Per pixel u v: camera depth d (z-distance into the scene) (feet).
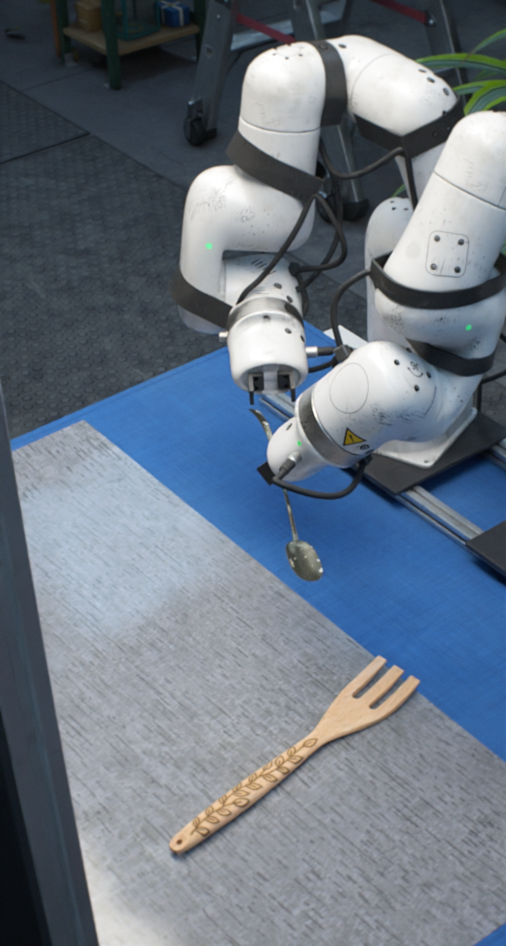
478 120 4.111
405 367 4.328
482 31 15.858
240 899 4.281
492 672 4.962
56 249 12.309
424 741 4.734
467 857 4.361
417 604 5.241
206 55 13.266
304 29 11.928
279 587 5.339
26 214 12.834
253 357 4.951
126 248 12.261
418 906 4.231
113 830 4.502
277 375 4.976
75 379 10.773
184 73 15.197
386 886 4.294
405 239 4.250
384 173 13.181
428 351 4.457
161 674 5.023
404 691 4.861
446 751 4.696
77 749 4.770
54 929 2.861
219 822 4.460
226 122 14.176
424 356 4.477
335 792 4.586
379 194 12.864
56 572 5.453
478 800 4.531
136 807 4.571
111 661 5.080
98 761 4.726
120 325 11.321
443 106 4.676
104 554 5.521
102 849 4.446
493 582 5.312
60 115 14.465
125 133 14.088
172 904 4.276
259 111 4.795
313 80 4.769
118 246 12.294
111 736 4.809
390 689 4.922
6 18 16.833
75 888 2.841
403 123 4.675
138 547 5.544
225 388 6.335
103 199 12.980
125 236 12.424
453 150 4.136
